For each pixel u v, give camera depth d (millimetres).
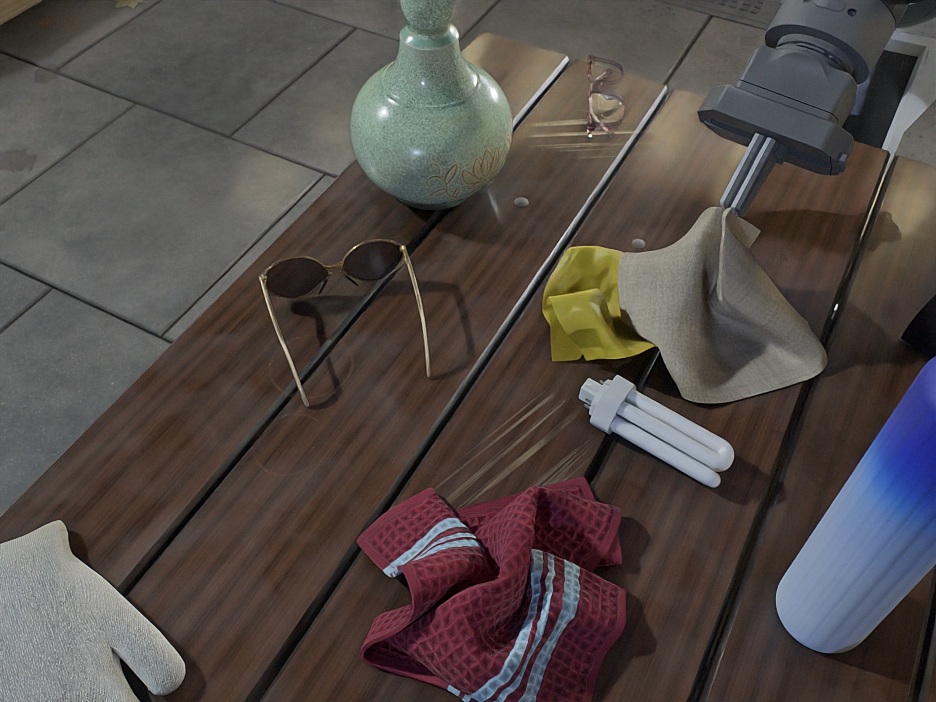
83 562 643
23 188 2076
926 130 2247
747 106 685
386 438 716
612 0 2653
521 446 712
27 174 2101
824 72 669
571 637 590
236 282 828
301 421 726
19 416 1648
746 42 2509
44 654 575
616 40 2510
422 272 839
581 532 639
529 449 710
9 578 611
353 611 621
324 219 886
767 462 704
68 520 665
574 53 2465
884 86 1039
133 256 1925
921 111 994
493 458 704
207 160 2142
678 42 2505
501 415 731
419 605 566
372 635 584
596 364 767
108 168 2119
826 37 664
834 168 685
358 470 696
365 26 2546
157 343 1766
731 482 692
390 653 597
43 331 1783
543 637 572
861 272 844
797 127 668
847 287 836
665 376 759
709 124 731
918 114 996
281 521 666
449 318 801
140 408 733
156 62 2415
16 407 1661
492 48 1092
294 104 2297
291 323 795
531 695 564
